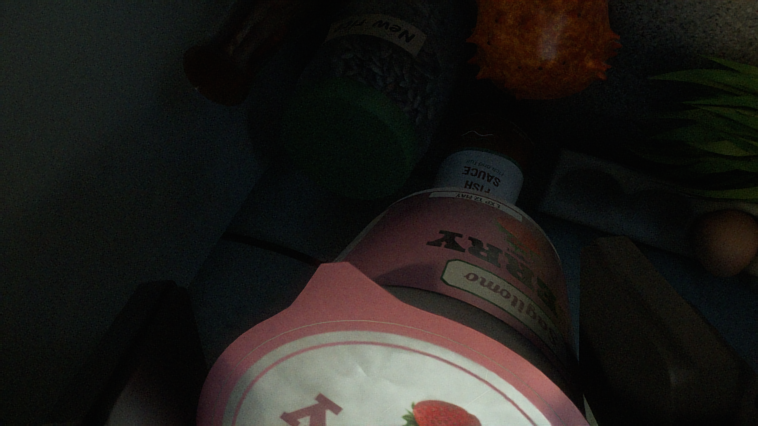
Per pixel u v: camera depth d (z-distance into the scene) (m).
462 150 0.441
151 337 0.098
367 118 0.357
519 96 0.376
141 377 0.092
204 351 0.465
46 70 0.258
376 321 0.092
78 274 0.319
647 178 0.452
